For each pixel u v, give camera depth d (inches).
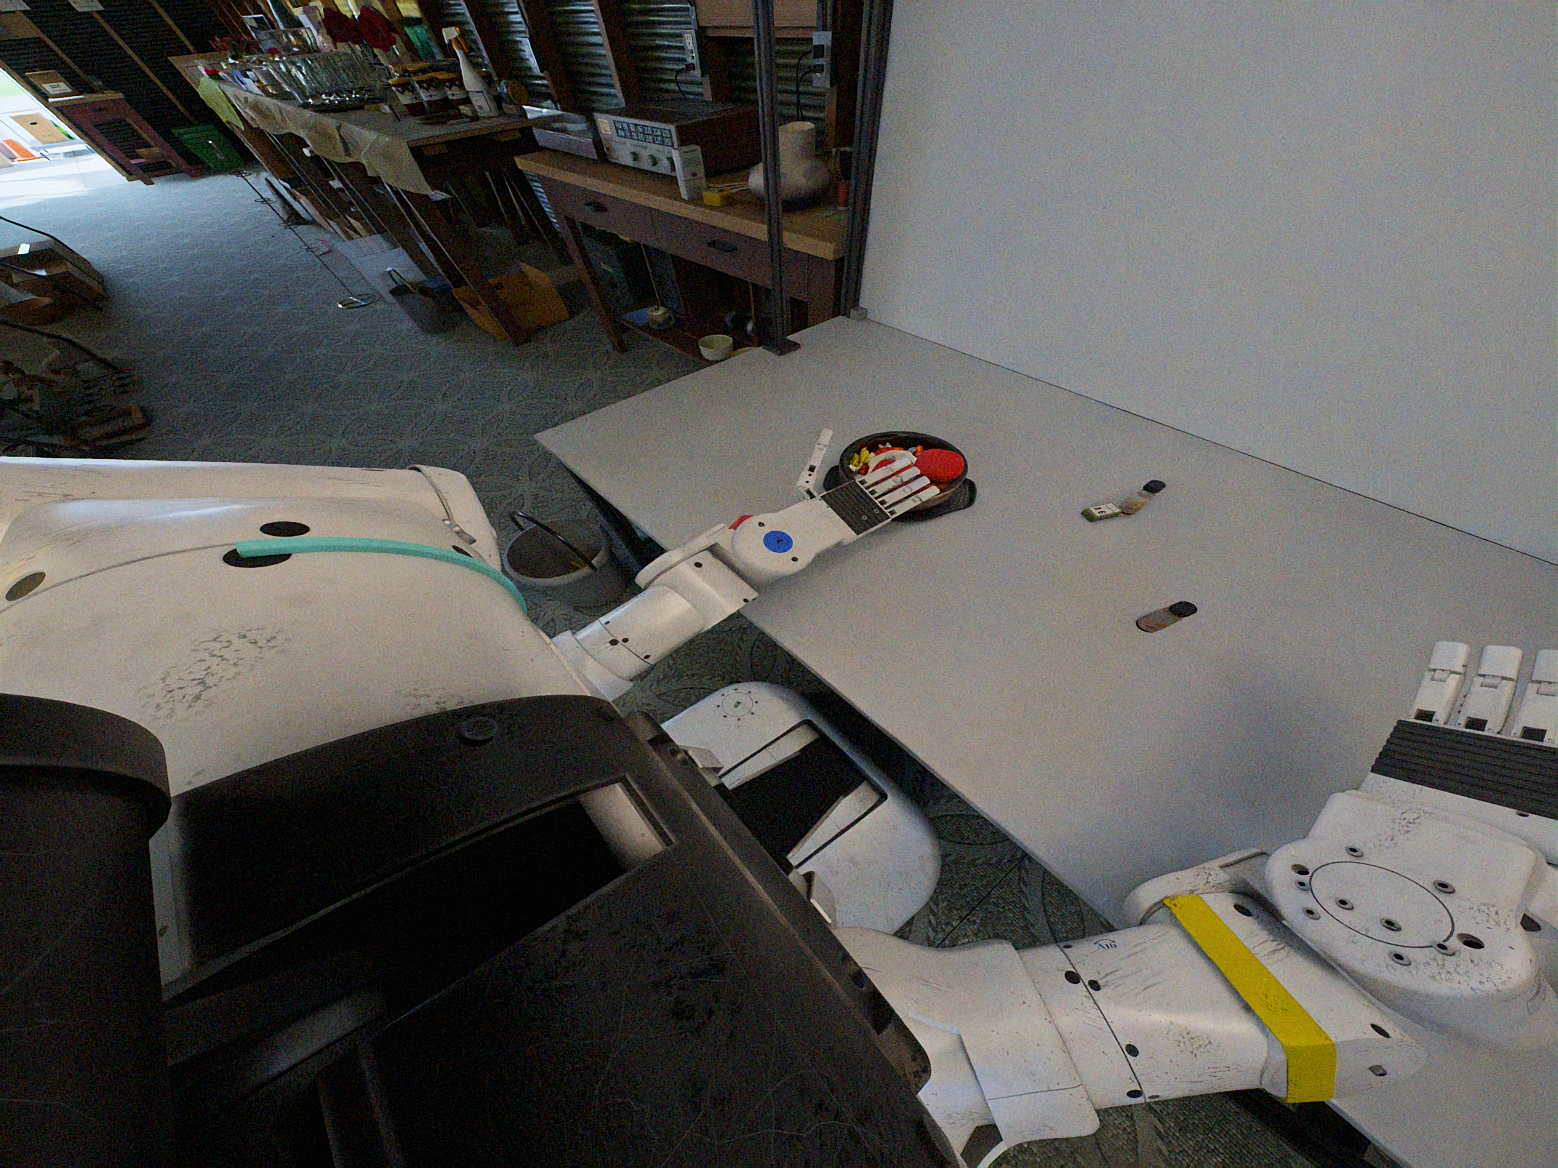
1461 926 8.43
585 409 81.91
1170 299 26.49
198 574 3.56
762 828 18.28
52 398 89.28
